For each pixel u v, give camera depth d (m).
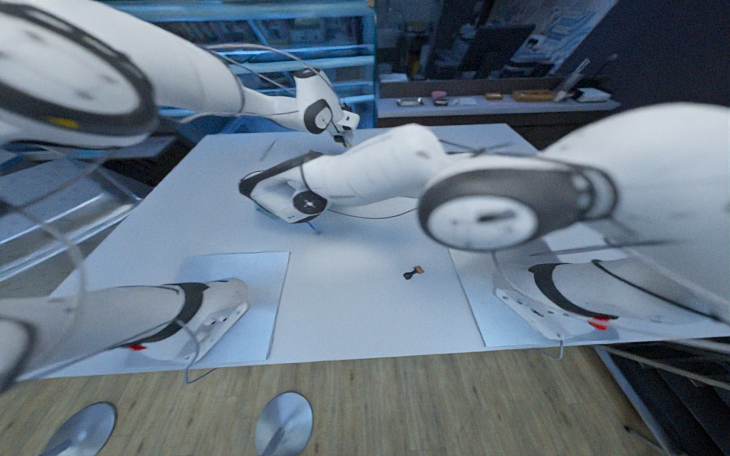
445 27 1.991
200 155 0.786
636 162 0.098
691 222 0.102
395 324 0.379
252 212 0.577
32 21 0.113
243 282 0.430
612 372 0.844
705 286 0.134
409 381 0.925
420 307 0.398
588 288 0.249
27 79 0.112
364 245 0.497
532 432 0.813
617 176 0.105
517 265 0.408
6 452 0.799
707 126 0.086
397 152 0.156
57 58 0.117
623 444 0.788
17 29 0.108
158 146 1.051
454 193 0.112
